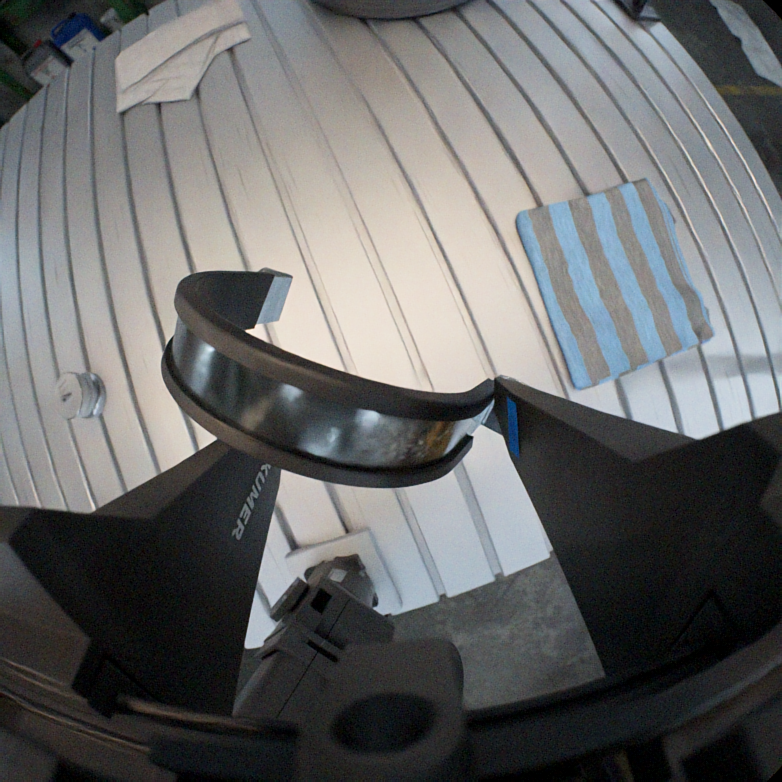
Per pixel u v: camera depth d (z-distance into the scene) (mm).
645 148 337
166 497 59
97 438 378
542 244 330
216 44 367
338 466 80
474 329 359
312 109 360
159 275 372
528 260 344
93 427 379
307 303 359
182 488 62
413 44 351
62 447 383
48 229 388
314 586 232
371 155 355
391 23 353
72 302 383
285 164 361
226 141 367
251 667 1248
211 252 367
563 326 330
